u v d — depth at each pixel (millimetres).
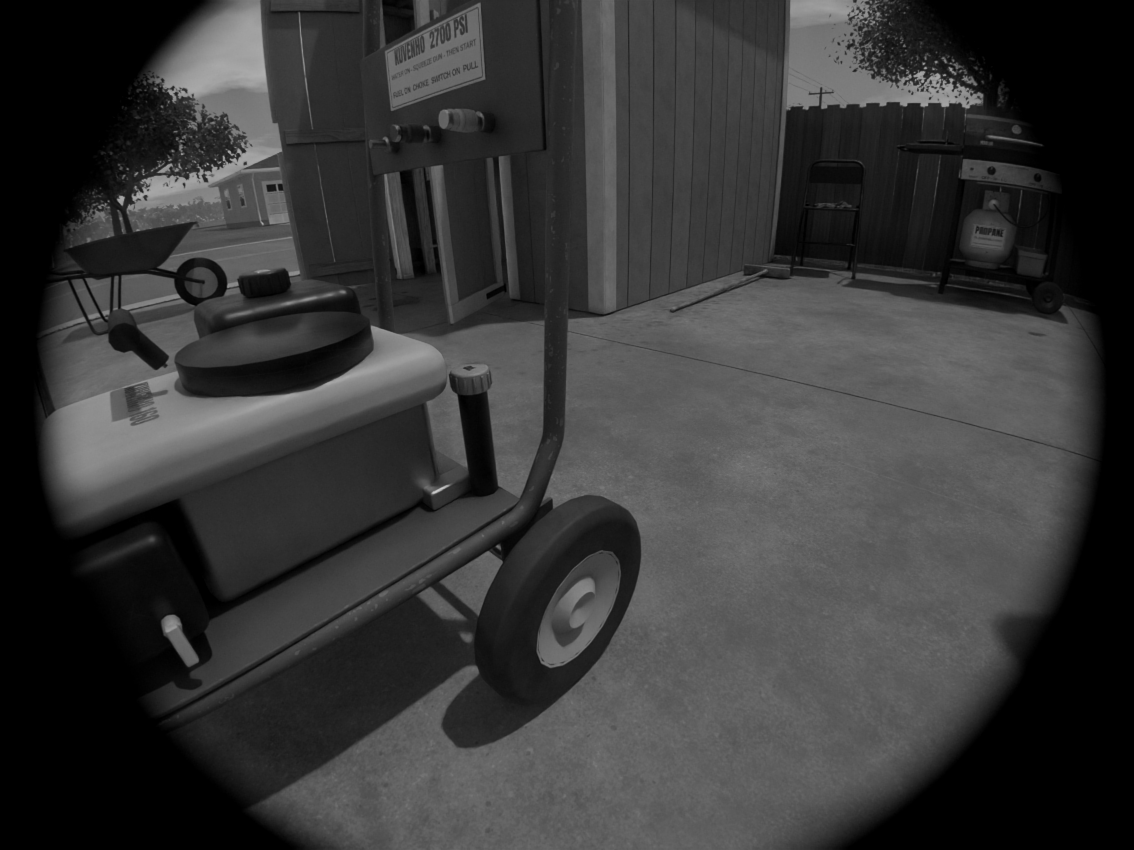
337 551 453
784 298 2479
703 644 602
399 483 487
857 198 3335
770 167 3286
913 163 3001
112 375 1729
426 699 540
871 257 3406
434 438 1160
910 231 3164
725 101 2603
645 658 588
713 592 685
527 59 409
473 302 2253
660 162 2277
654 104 2130
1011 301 2425
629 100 1997
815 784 423
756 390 1365
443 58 481
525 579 434
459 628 640
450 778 452
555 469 1011
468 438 506
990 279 2901
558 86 403
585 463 1029
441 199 1895
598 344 1828
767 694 528
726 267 3115
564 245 453
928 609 616
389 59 545
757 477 956
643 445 1094
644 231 2319
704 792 431
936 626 587
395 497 488
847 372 1473
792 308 2271
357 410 391
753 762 455
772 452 1044
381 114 594
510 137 455
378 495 472
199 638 347
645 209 2280
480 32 434
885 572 692
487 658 435
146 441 285
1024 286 2793
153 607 281
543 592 448
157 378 385
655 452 1063
